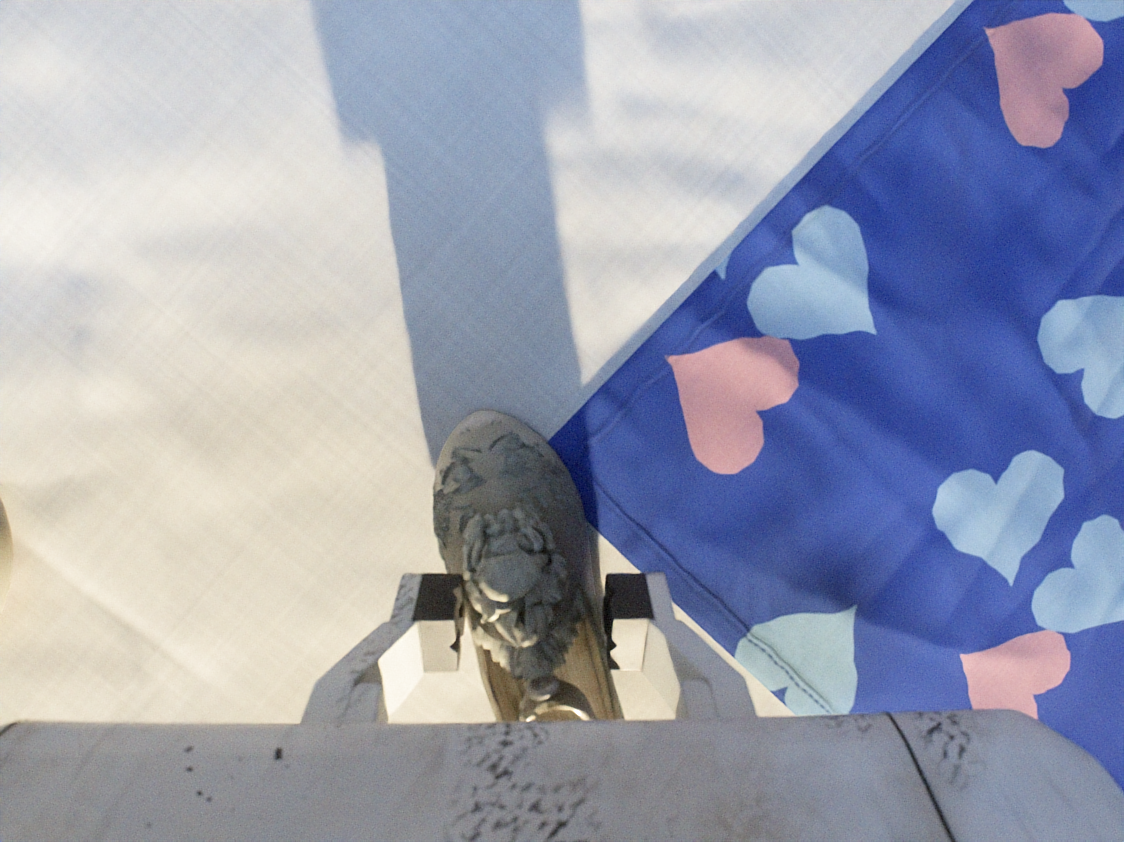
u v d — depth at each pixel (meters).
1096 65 0.181
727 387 0.179
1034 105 0.181
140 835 0.085
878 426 0.184
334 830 0.087
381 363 0.170
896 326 0.182
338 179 0.165
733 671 0.124
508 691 0.174
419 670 0.140
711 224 0.175
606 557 0.181
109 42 0.156
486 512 0.147
